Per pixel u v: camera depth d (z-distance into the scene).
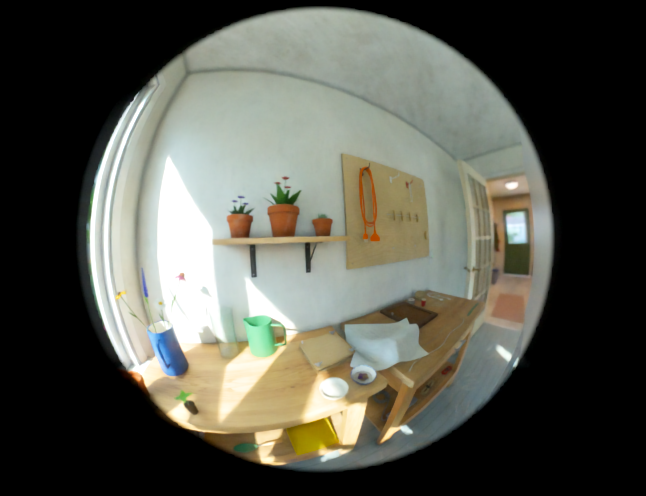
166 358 0.275
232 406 0.248
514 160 0.838
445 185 1.362
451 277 1.376
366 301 0.874
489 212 1.269
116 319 0.217
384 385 0.358
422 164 1.176
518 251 2.289
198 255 0.546
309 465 0.262
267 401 0.296
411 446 0.284
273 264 0.674
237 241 0.442
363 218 0.782
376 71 0.642
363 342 0.602
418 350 0.476
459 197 1.543
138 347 0.271
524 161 0.267
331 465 0.261
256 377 0.392
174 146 0.479
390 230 0.937
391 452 0.288
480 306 0.651
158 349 0.246
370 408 0.596
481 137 0.977
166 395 0.176
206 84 0.498
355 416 0.366
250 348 0.520
